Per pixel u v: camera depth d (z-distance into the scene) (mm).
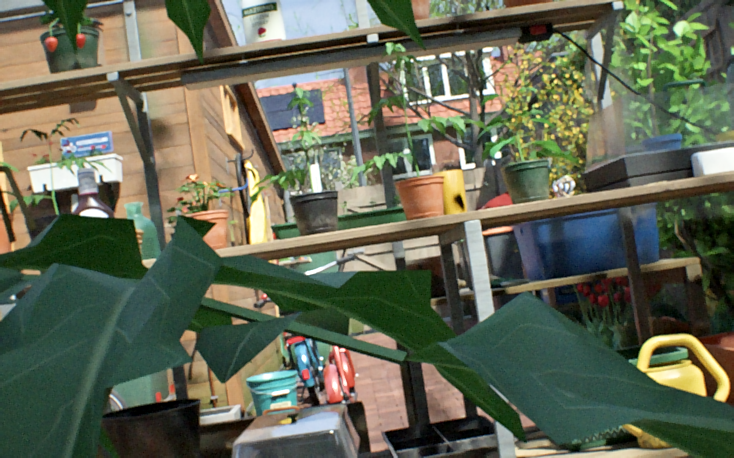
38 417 110
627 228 2322
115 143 5154
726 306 3593
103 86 2136
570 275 2545
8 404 110
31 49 5170
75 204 2178
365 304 184
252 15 2161
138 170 5149
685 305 5380
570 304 6768
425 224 1717
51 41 2035
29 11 2322
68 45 2088
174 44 5199
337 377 4152
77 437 108
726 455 122
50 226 179
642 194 1735
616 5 2073
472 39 2087
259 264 162
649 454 1736
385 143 2314
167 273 131
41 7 2308
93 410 109
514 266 8659
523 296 154
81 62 2103
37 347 124
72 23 332
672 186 1738
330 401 4099
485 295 1713
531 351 142
